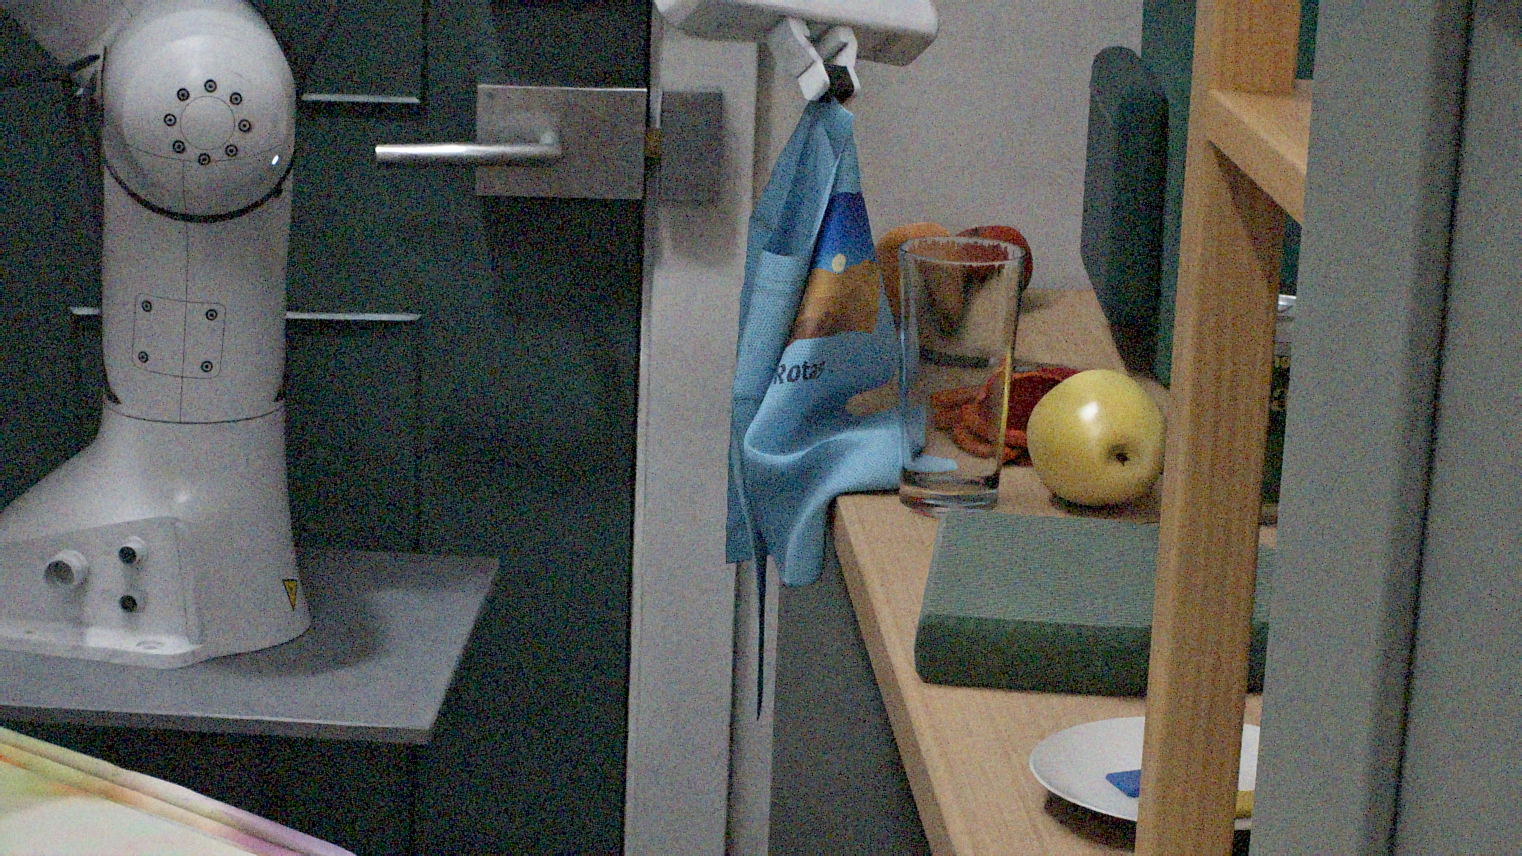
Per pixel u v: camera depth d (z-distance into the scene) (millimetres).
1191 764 1470
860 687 2697
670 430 2650
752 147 2595
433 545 2681
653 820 2737
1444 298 535
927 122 2617
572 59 2585
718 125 2565
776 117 2607
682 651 2700
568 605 2702
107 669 2129
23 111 2563
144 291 2109
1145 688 1748
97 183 2162
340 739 2063
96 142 2150
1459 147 529
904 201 2632
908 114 2614
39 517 2160
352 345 2632
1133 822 1535
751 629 2717
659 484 2661
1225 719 1465
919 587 1908
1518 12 499
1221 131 1367
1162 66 2359
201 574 2143
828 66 2109
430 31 2571
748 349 2113
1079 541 1878
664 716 2714
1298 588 603
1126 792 1596
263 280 2127
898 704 1761
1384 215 549
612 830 2757
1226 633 1454
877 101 2609
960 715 1712
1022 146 2627
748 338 2112
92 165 2157
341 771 2726
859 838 2732
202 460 2140
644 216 2627
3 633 2157
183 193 2038
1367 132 560
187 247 2084
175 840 1029
